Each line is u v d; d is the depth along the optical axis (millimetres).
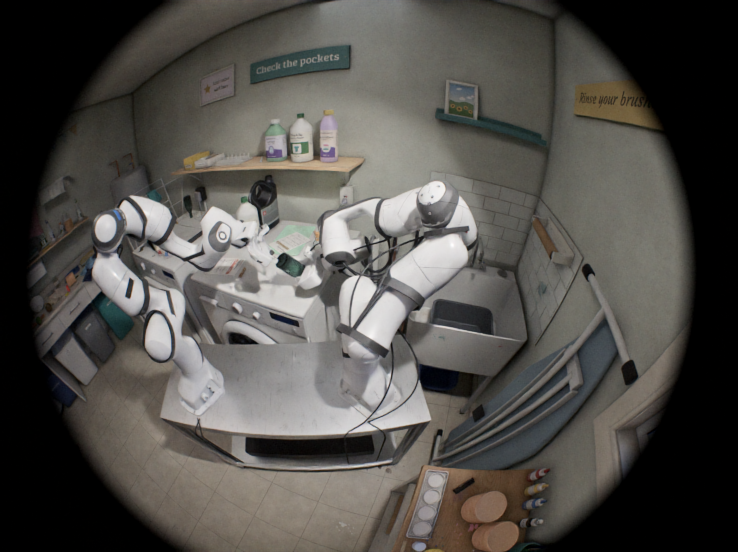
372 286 685
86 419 900
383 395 743
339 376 872
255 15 826
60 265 1090
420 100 1048
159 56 868
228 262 1221
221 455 927
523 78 773
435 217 536
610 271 459
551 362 600
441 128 1103
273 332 1107
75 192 1133
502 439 668
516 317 1165
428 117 1090
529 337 993
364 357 553
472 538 330
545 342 817
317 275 940
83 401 1016
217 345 939
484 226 1317
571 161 710
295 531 820
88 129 1021
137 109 1467
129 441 973
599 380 379
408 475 1178
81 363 1143
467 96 935
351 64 1015
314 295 1045
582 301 603
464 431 1077
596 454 261
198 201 1796
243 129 1404
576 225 698
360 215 824
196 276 1124
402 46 885
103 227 359
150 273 1342
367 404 736
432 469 558
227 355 906
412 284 554
